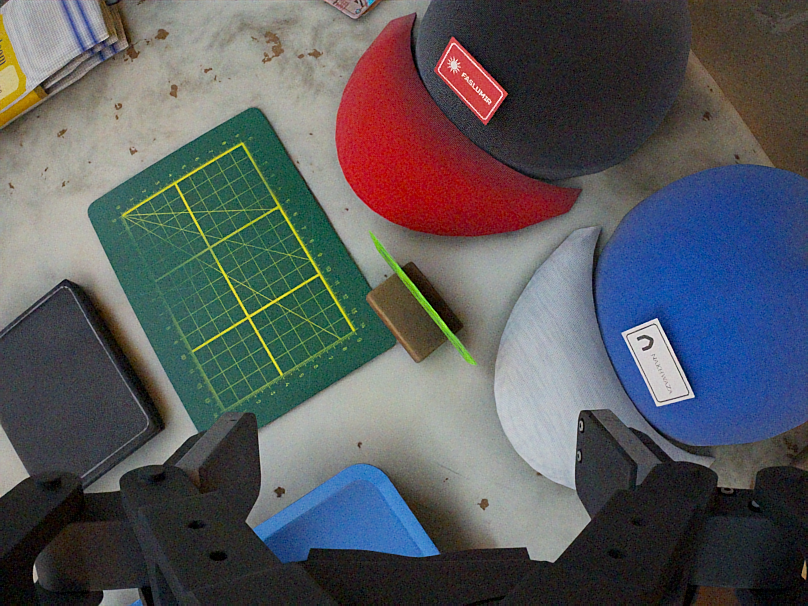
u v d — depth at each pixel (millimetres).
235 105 385
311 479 344
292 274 363
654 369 306
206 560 66
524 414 340
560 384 341
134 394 330
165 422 346
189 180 371
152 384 349
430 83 364
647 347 305
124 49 389
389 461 349
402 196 360
